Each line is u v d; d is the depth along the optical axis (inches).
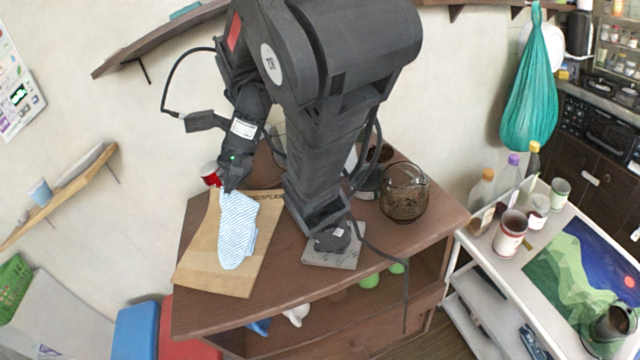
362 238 15.42
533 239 20.34
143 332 25.84
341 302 23.88
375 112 7.91
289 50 3.54
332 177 10.97
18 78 11.28
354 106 5.78
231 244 17.64
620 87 23.75
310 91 4.22
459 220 15.44
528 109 27.40
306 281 15.14
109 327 33.21
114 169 21.96
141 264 30.06
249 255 17.57
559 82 30.77
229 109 23.63
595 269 14.20
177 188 26.20
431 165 37.15
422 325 34.49
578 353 10.10
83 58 14.52
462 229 24.75
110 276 29.17
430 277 23.20
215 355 22.54
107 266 28.05
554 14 25.21
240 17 4.49
